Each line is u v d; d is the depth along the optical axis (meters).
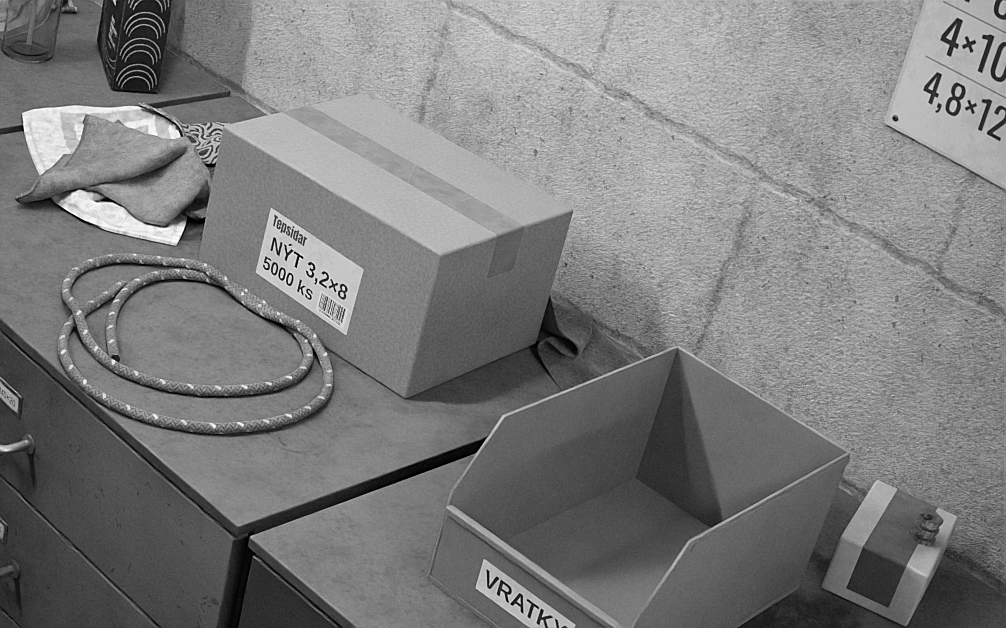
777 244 1.887
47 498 1.770
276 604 1.557
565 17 2.014
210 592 1.618
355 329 1.837
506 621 1.519
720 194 1.923
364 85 2.241
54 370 1.712
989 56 1.679
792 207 1.866
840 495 1.863
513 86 2.083
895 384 1.823
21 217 1.949
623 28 1.965
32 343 1.736
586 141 2.028
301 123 1.937
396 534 1.616
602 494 1.747
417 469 1.732
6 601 1.867
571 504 1.707
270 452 1.679
